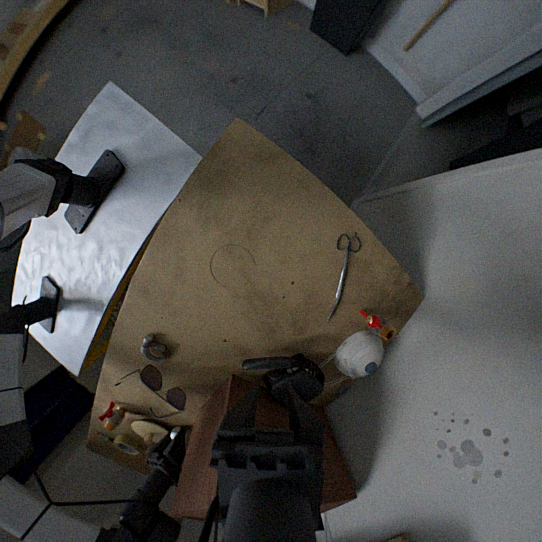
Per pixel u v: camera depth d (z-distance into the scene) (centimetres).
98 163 21.8
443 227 34.0
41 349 46.6
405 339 29.3
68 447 28.9
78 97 59.1
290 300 26.1
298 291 25.9
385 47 64.7
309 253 24.8
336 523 13.1
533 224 13.9
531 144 36.4
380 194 72.6
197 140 81.3
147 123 22.5
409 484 11.8
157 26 54.6
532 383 7.8
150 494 14.7
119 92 19.7
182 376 27.3
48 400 34.2
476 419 11.3
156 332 24.8
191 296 24.2
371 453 19.3
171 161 24.9
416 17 37.0
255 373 28.7
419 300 30.0
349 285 26.8
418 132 92.3
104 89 18.8
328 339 28.8
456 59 43.0
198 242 22.6
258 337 27.0
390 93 83.7
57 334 28.4
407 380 23.7
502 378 11.3
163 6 49.3
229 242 23.1
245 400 12.6
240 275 24.3
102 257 26.7
